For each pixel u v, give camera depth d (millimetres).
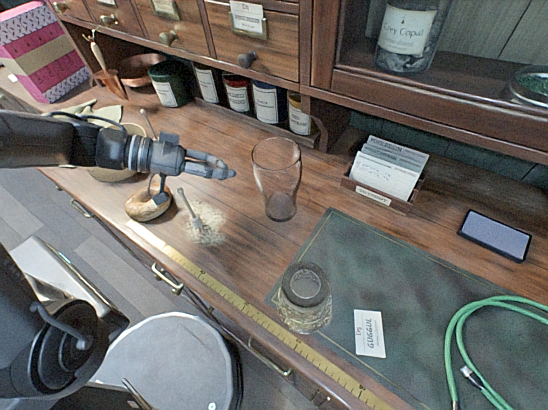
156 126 775
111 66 934
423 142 631
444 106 347
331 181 602
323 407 868
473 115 335
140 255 1108
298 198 579
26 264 535
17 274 280
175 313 1093
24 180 2001
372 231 517
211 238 532
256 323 429
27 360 290
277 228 536
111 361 1001
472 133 350
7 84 1078
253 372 1157
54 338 309
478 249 480
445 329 405
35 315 297
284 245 511
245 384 1133
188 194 607
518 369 371
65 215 1769
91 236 1651
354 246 500
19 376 290
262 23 412
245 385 1131
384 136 680
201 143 714
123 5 580
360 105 415
